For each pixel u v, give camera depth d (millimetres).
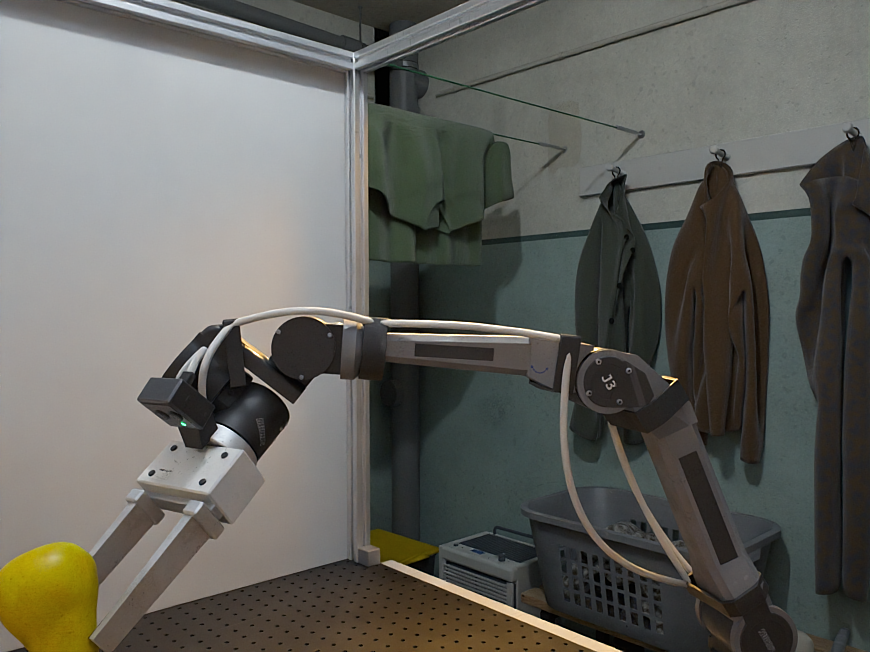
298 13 2625
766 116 1929
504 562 2280
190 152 1110
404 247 1937
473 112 2691
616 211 2146
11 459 957
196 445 615
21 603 494
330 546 1288
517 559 2310
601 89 2293
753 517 1941
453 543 2467
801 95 1865
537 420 2501
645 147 2187
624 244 2149
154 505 623
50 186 983
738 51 1979
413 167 1920
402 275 2809
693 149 2058
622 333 2133
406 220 1918
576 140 2365
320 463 1272
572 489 671
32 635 497
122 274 1047
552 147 2349
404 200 1921
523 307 2537
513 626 1029
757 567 1803
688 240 1983
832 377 1715
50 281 985
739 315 1891
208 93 1127
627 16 2222
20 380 963
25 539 970
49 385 986
